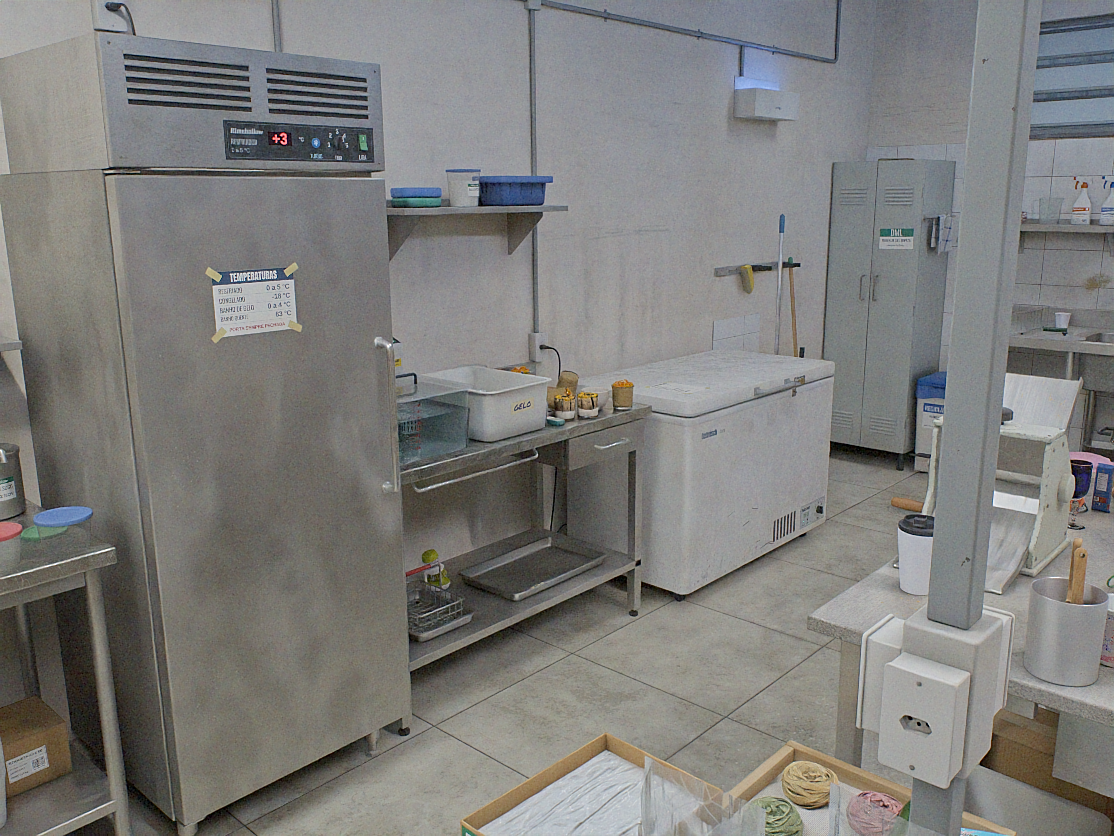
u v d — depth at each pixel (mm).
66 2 2526
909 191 5426
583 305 4236
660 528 3842
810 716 3077
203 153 2110
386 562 2665
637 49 4254
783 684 3279
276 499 2374
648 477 3839
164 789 2363
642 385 3966
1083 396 5422
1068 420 1974
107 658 2247
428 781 2750
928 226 5506
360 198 2427
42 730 2362
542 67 3840
